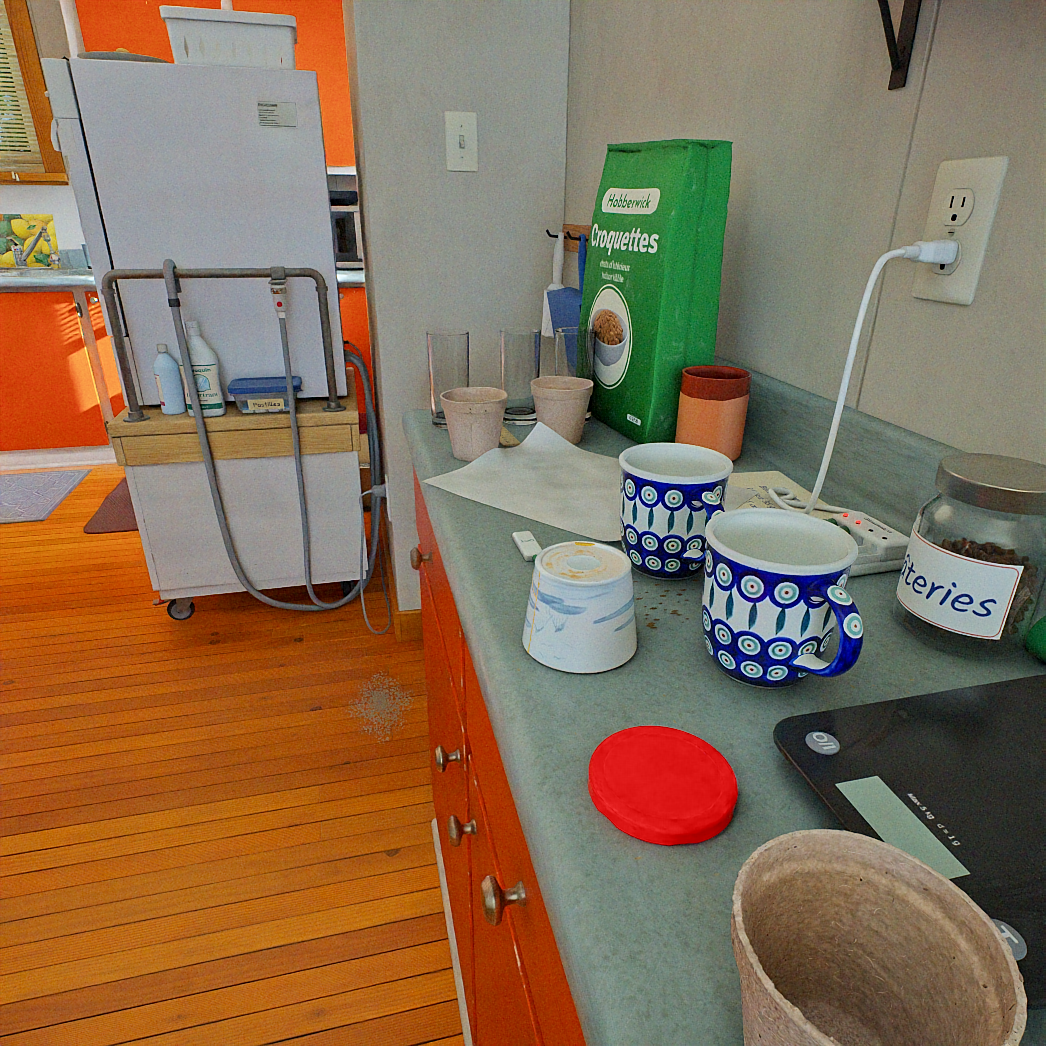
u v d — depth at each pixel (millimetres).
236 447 1856
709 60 968
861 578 579
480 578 572
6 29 3174
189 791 1473
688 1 1008
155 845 1348
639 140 1211
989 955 214
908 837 313
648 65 1151
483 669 473
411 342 1678
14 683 1802
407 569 1916
